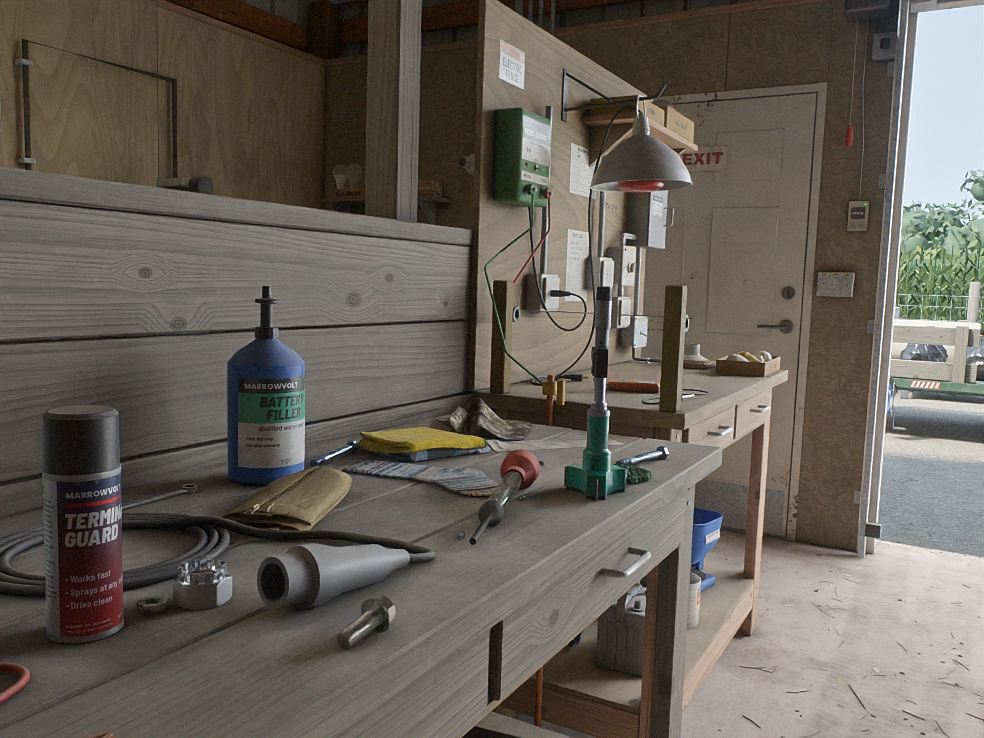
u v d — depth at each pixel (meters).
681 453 1.533
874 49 3.505
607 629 2.078
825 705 2.342
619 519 1.122
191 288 1.271
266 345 1.207
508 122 1.966
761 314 3.865
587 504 1.158
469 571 0.876
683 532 1.549
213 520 0.966
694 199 3.984
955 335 6.380
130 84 3.896
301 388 1.227
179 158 4.169
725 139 3.888
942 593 3.250
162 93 4.052
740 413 2.339
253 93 4.559
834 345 3.722
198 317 1.287
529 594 0.892
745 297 3.895
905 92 3.503
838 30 3.618
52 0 3.540
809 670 2.556
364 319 1.646
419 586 0.829
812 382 3.781
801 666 2.581
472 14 4.690
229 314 1.341
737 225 3.889
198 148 4.266
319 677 0.635
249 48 4.509
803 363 3.790
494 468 1.365
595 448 1.205
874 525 3.570
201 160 4.288
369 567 0.805
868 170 3.601
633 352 2.881
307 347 1.509
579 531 1.030
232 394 1.199
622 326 2.728
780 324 3.823
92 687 0.615
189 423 1.289
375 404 1.701
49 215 1.066
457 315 1.949
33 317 1.058
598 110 2.423
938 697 2.409
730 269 3.920
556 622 1.032
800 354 3.794
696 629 2.350
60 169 3.630
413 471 1.304
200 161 4.283
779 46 3.743
